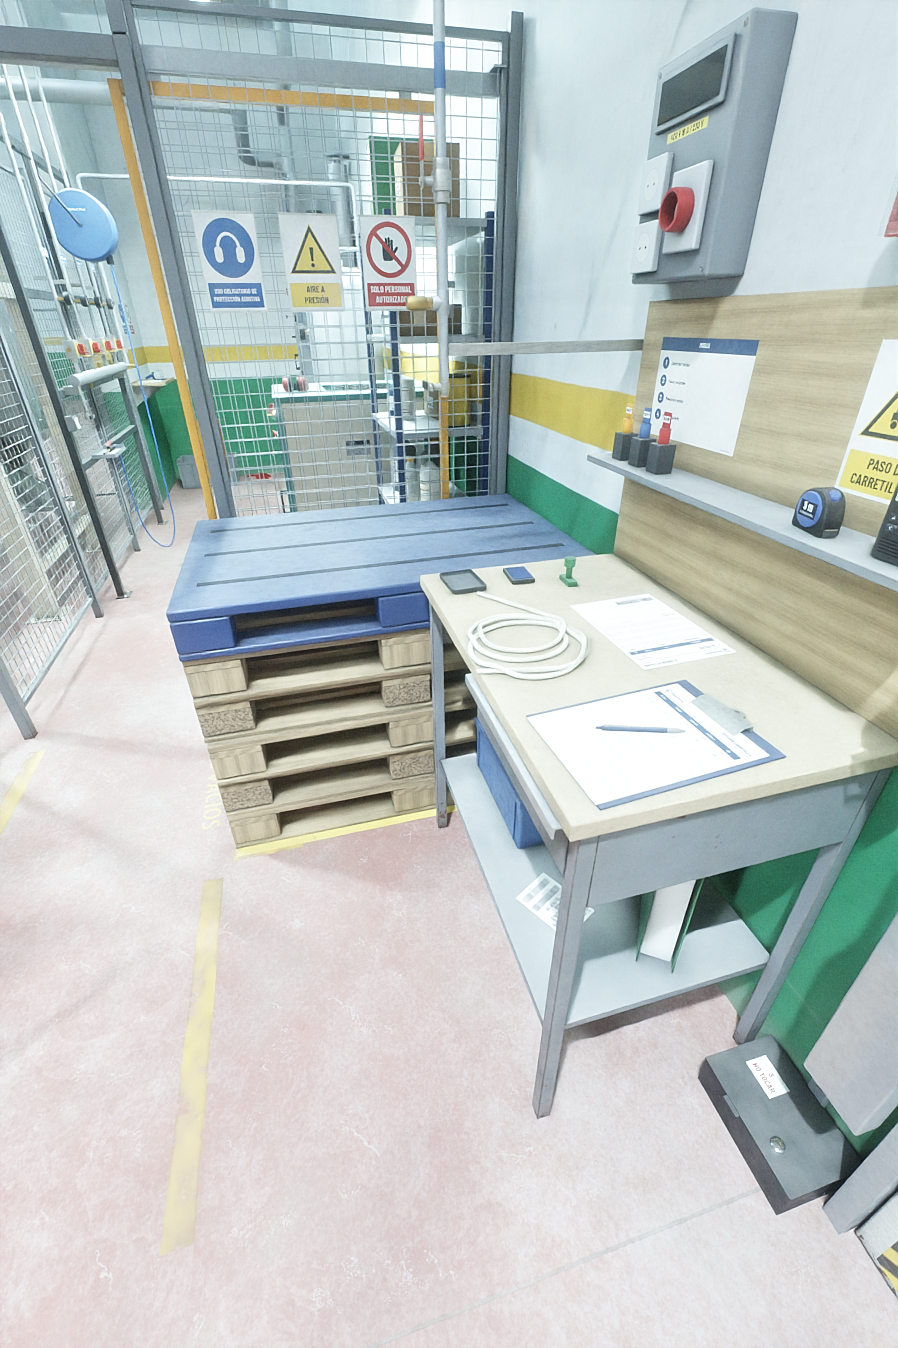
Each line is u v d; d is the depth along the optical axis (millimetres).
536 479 2087
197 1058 1329
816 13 858
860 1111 899
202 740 2350
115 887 1739
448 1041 1354
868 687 915
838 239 876
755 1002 1252
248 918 1642
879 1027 843
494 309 2050
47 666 2607
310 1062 1319
